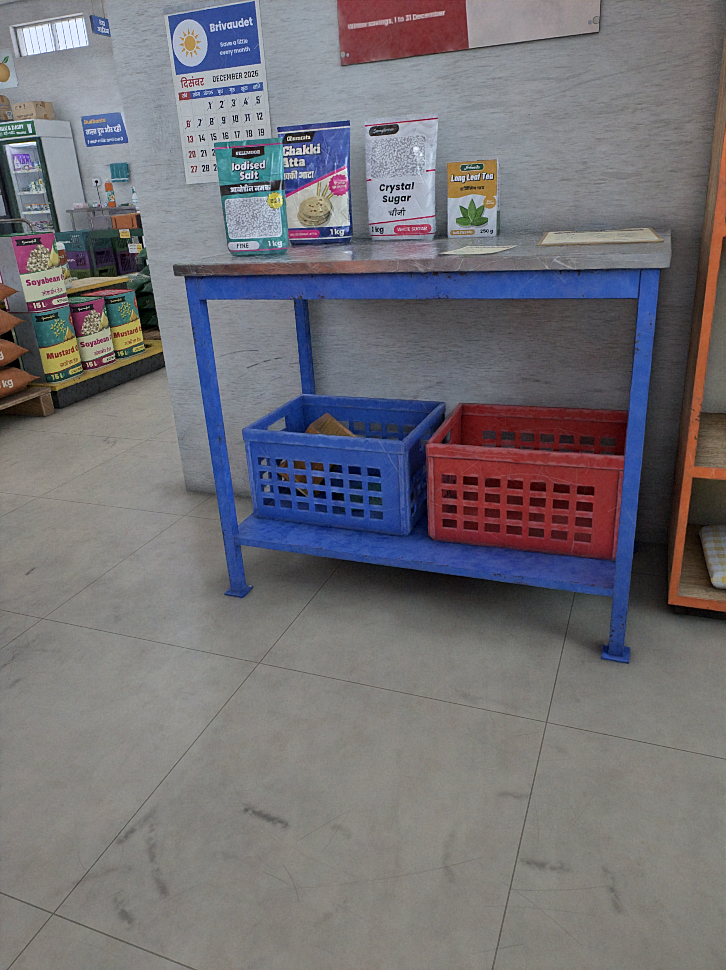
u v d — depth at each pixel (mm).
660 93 1536
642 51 1520
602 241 1350
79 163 9589
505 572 1504
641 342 1226
